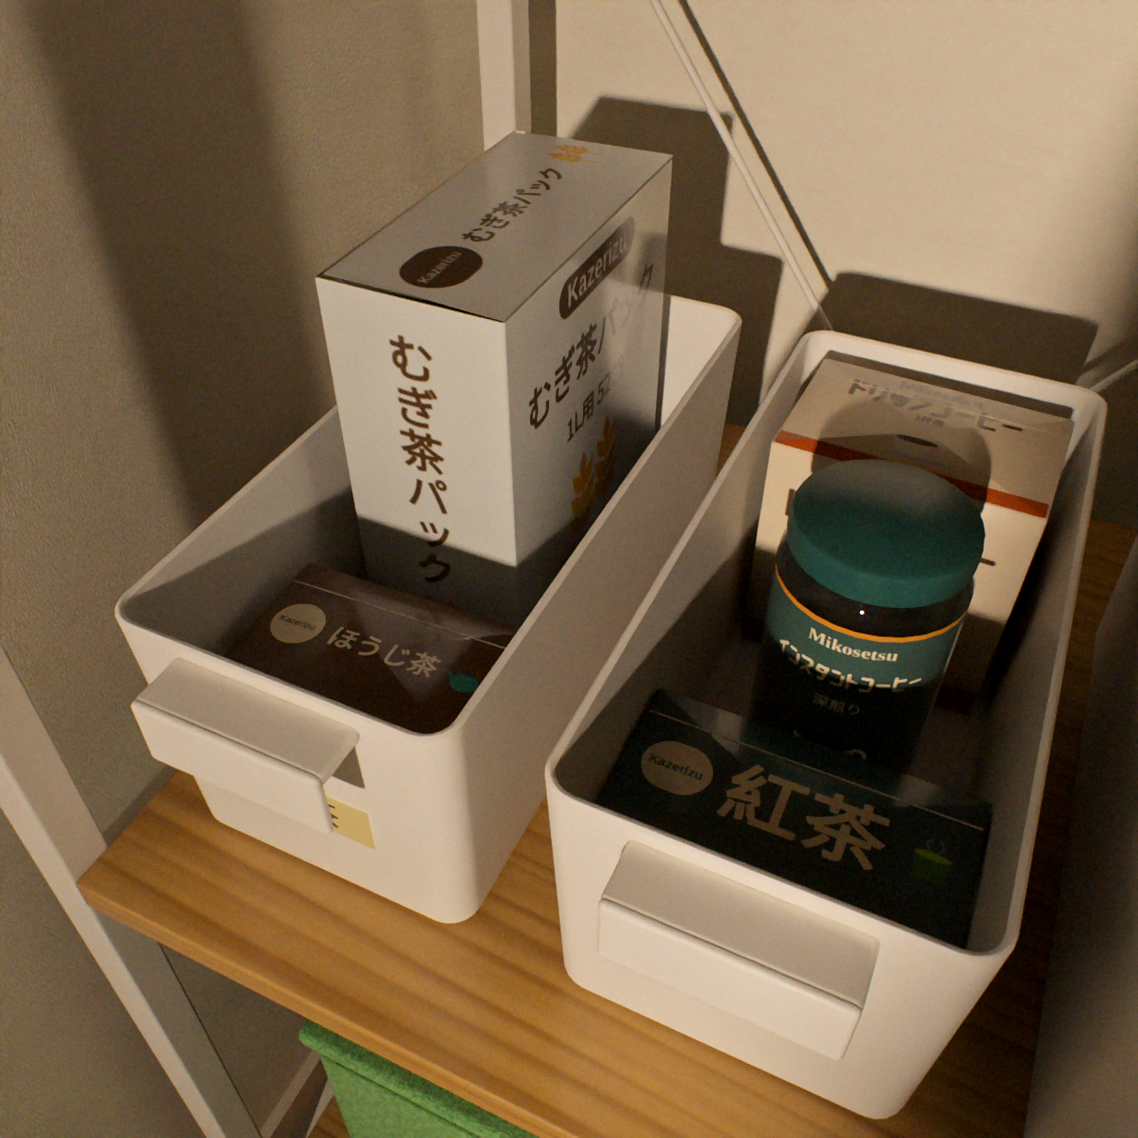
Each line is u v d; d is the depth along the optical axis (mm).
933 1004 278
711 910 274
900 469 375
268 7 441
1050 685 324
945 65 511
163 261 429
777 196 587
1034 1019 368
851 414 437
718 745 365
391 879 382
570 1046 361
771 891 277
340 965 383
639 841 289
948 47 505
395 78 536
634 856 286
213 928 393
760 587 473
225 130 439
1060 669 328
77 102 371
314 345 539
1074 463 456
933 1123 343
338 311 368
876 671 362
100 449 427
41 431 398
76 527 428
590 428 444
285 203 487
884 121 538
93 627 453
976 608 425
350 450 411
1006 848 303
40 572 418
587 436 443
